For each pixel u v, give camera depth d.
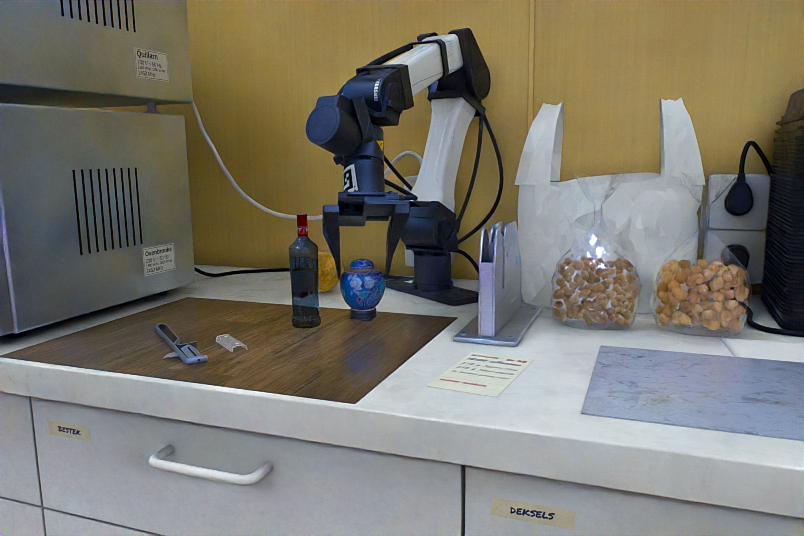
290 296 1.128
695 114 1.073
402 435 0.611
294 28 1.303
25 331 0.907
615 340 0.835
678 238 0.941
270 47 1.329
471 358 0.770
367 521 0.670
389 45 1.239
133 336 0.888
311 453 0.681
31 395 0.782
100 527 0.812
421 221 1.068
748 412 0.598
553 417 0.597
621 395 0.644
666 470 0.530
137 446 0.768
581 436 0.556
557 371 0.721
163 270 1.107
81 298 0.951
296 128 1.337
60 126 0.904
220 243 1.448
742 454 0.519
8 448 0.850
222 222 1.437
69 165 0.921
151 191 1.073
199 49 1.389
